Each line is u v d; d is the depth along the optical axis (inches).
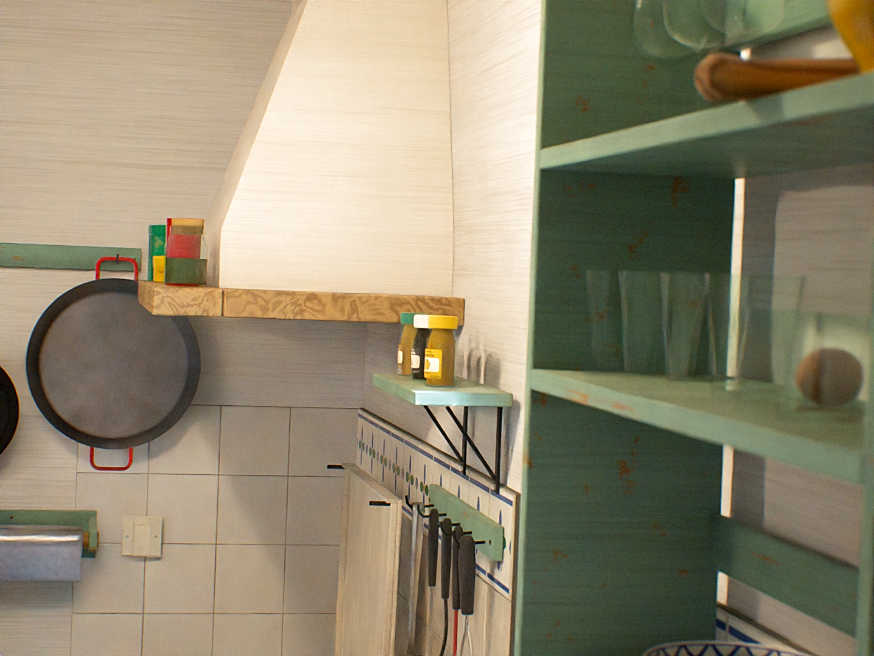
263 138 119.60
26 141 150.54
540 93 65.43
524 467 65.94
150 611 153.82
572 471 65.99
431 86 123.17
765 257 65.00
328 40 122.59
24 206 150.71
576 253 65.71
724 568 65.37
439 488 117.91
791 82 45.09
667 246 66.39
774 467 63.55
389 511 123.72
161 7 152.33
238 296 113.16
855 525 56.72
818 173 60.48
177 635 154.35
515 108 104.35
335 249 118.73
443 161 121.76
